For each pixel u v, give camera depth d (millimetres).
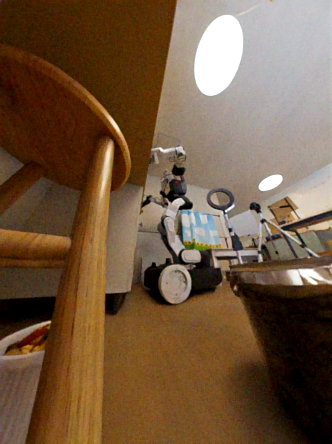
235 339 228
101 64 295
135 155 562
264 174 2708
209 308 431
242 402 115
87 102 161
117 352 204
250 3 862
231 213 4628
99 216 102
